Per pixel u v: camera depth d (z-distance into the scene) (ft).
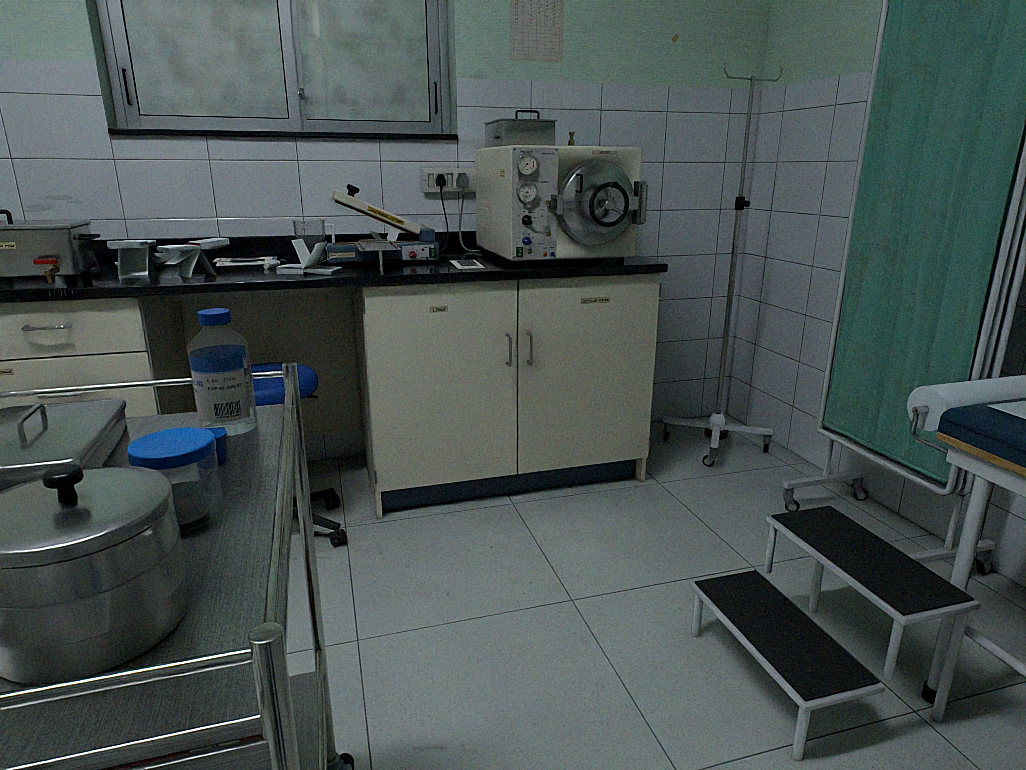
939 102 5.911
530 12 8.302
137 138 7.531
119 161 7.547
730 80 9.318
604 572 6.692
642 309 7.797
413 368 7.218
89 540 1.532
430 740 4.733
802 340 9.126
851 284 7.016
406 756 4.605
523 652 5.588
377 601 6.241
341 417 9.029
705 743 4.713
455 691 5.173
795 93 8.855
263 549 2.152
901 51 6.226
